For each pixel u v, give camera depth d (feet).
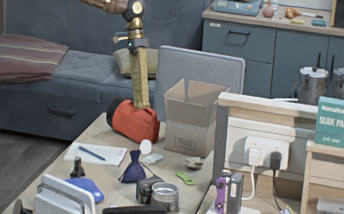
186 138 9.819
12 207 8.298
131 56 9.879
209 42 16.241
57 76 16.019
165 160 9.678
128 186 8.944
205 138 9.724
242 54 16.126
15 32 18.357
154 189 8.538
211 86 10.346
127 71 15.774
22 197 8.522
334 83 13.860
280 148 8.341
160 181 8.601
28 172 15.199
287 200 8.564
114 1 9.596
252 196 8.470
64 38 18.107
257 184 8.711
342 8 15.552
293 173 8.525
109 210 7.552
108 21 17.706
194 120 9.697
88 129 10.437
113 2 9.595
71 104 16.049
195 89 10.426
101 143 10.033
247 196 8.589
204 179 9.250
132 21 9.719
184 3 17.158
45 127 16.349
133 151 9.015
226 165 8.705
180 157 9.793
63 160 9.477
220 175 7.956
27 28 18.254
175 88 10.142
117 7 9.655
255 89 16.254
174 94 10.110
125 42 17.720
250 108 8.454
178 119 9.779
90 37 17.909
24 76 16.071
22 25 18.266
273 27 15.811
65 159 9.480
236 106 8.489
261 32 15.899
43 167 15.452
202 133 9.722
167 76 12.372
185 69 12.240
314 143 8.091
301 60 15.839
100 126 10.564
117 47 17.786
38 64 16.243
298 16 16.342
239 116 8.553
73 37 18.020
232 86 12.066
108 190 8.816
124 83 15.754
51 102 16.158
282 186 8.640
